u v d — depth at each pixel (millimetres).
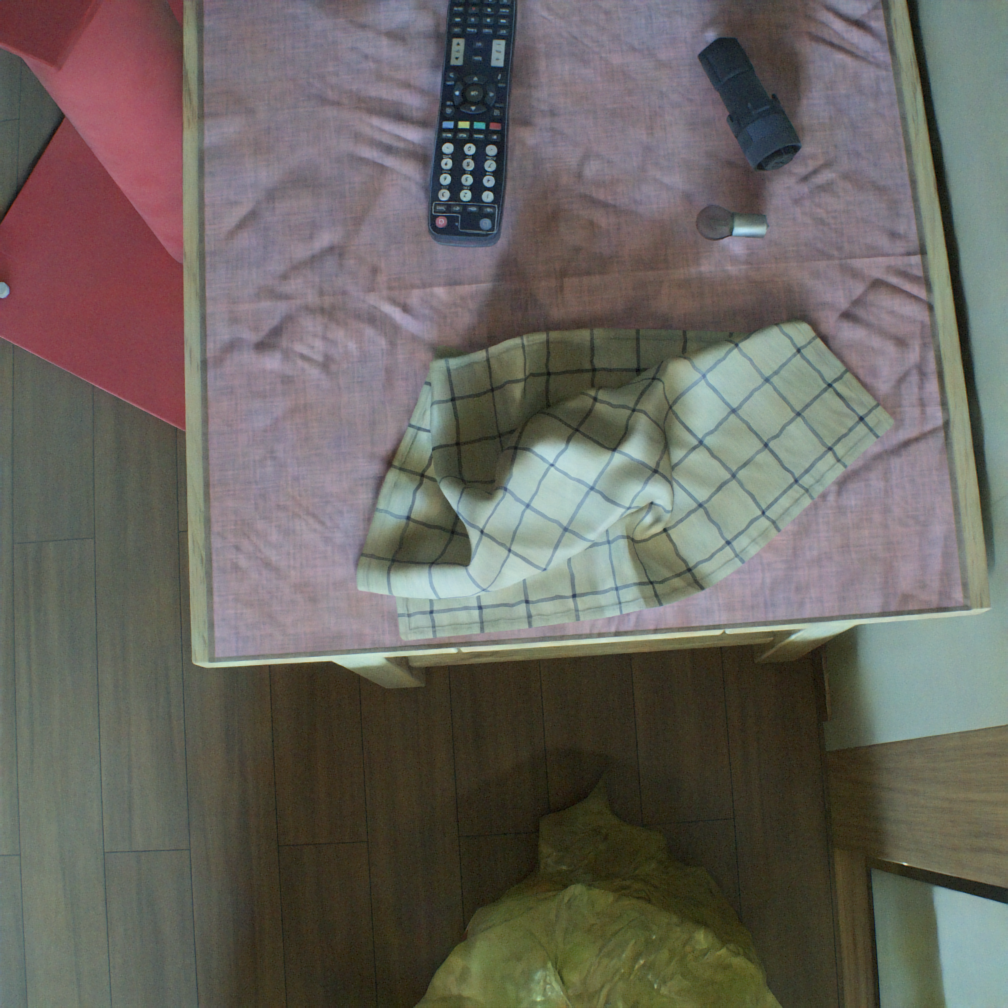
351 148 1002
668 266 974
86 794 1698
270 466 967
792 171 981
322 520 958
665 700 1677
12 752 1711
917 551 932
